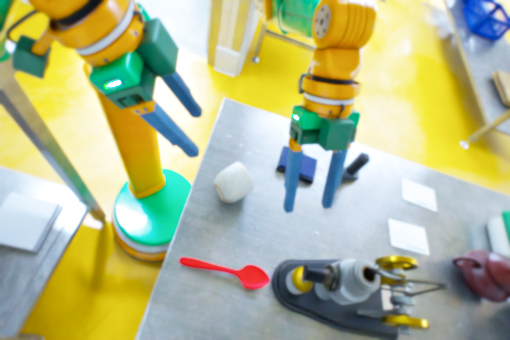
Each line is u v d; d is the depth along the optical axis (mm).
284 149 567
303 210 521
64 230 956
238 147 560
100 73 213
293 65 2124
